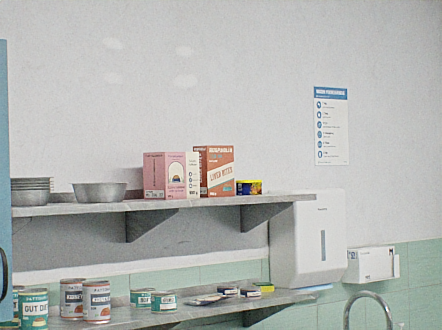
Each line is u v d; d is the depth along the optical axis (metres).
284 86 3.634
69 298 2.788
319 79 3.779
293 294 3.257
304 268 3.488
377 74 4.046
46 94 2.886
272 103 3.586
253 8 3.524
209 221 3.346
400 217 4.139
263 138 3.547
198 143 3.318
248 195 3.265
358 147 3.944
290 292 3.312
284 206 3.316
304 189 3.542
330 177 3.814
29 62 2.846
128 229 3.076
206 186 3.118
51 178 2.892
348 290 3.879
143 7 3.158
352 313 3.894
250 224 3.421
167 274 3.206
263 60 3.556
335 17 3.857
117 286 3.058
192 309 2.954
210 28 3.369
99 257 3.011
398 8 4.161
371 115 4.010
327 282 3.636
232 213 3.426
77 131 2.962
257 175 3.521
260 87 3.542
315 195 3.321
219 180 3.144
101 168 3.024
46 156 2.881
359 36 3.965
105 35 3.046
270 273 3.545
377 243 4.018
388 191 4.083
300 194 3.267
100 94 3.027
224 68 3.413
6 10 2.795
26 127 2.834
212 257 3.353
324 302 3.772
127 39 3.108
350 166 3.905
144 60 3.156
